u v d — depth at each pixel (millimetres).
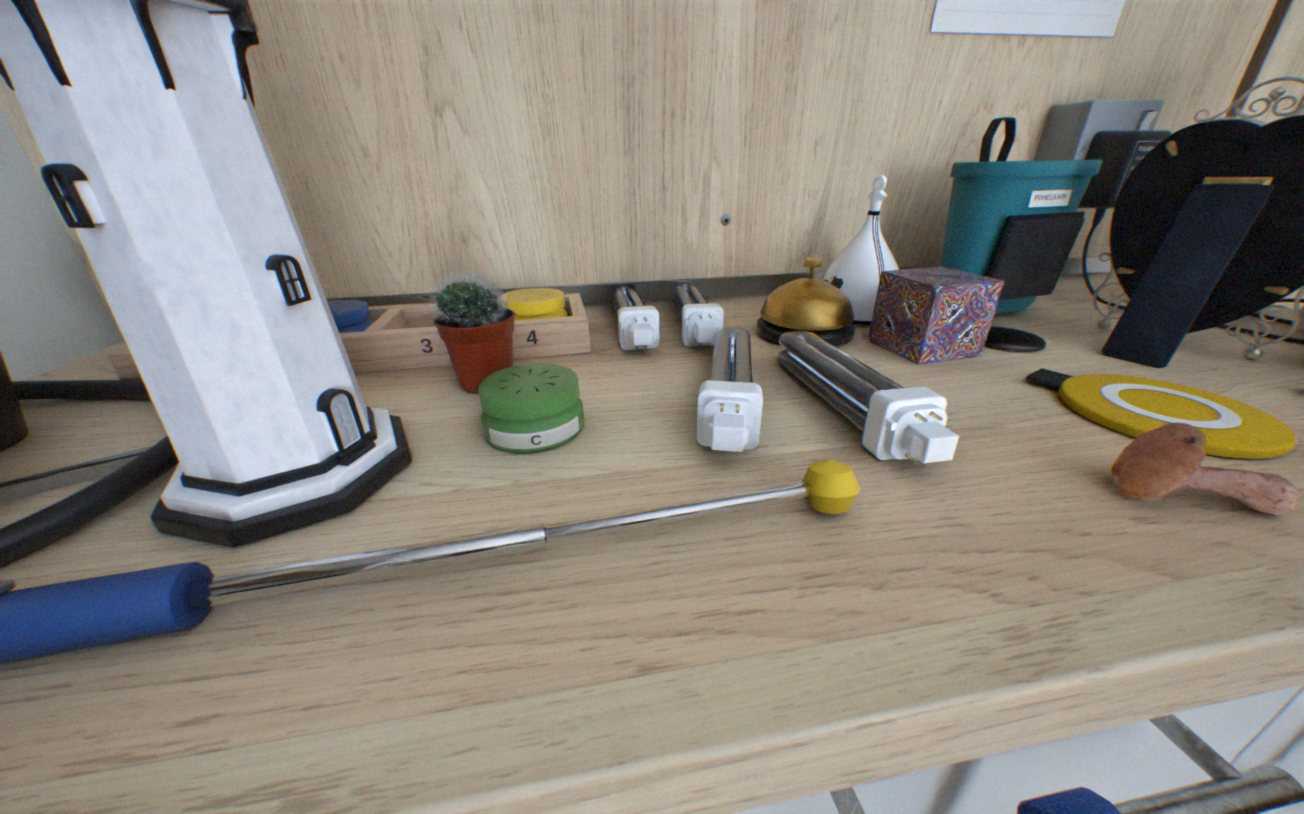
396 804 116
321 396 211
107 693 142
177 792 119
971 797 238
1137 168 367
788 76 447
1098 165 412
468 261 469
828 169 490
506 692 140
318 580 164
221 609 169
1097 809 174
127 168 155
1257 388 317
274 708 137
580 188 458
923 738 139
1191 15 485
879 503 216
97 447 273
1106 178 467
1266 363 355
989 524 202
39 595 149
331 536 202
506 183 445
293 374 200
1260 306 343
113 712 137
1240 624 156
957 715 137
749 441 249
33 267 452
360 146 414
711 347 408
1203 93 523
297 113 396
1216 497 215
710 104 446
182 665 150
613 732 130
